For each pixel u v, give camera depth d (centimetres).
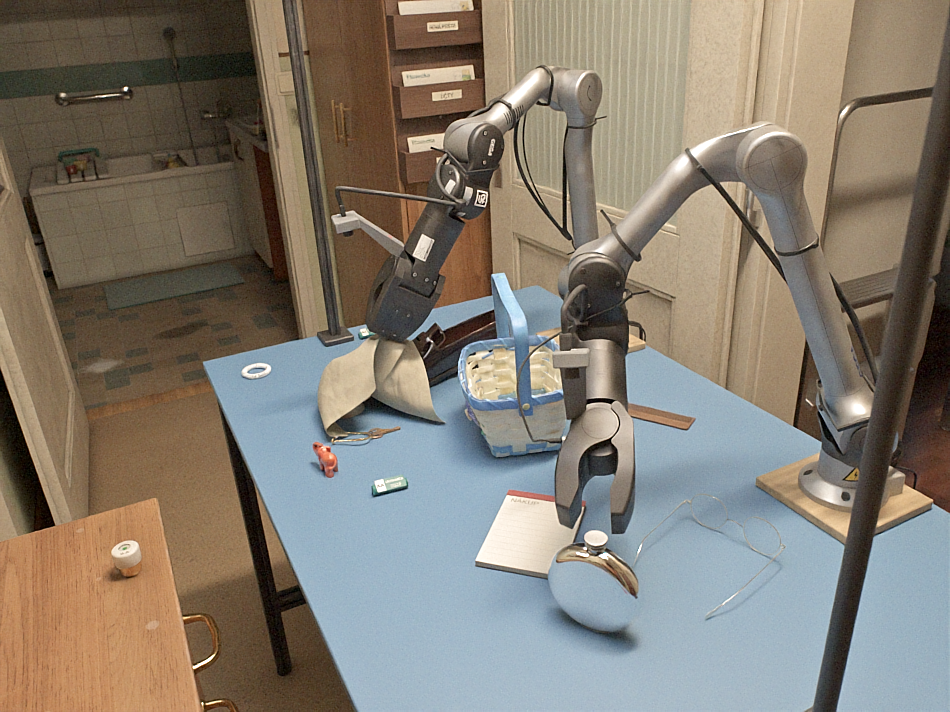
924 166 45.4
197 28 486.3
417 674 77.6
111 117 483.3
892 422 52.2
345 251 299.1
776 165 79.8
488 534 95.6
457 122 112.4
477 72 225.2
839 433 91.3
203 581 211.4
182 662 81.2
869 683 73.8
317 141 297.8
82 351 359.3
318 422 124.9
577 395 83.2
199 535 229.9
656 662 77.4
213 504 243.8
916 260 47.4
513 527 96.6
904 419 231.9
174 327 380.4
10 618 88.5
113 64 473.4
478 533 97.3
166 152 500.2
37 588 92.9
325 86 272.3
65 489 211.9
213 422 291.7
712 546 92.8
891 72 176.3
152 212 448.8
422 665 78.6
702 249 161.7
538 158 207.6
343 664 79.3
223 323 381.9
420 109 216.1
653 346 186.3
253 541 163.2
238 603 202.9
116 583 93.0
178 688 78.1
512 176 218.8
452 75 221.2
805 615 82.0
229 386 138.3
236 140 430.8
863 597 83.9
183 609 201.9
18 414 193.6
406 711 73.7
